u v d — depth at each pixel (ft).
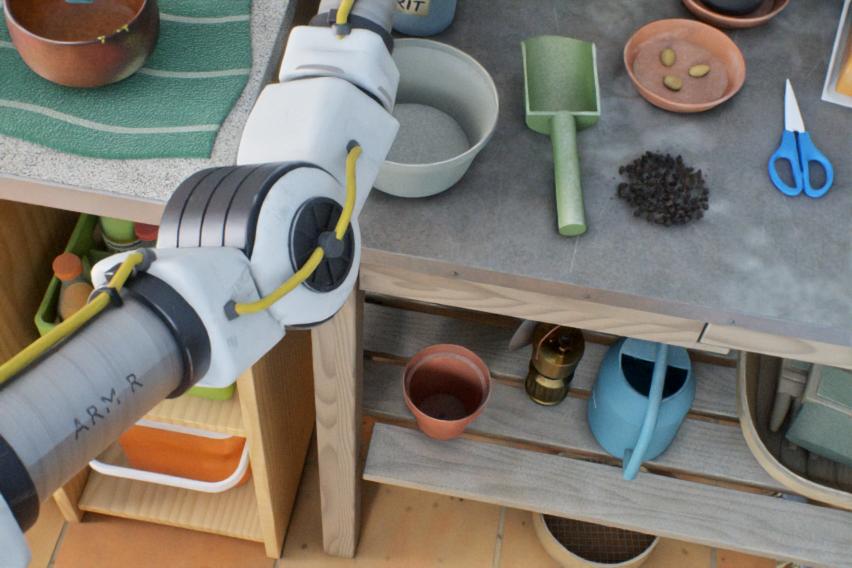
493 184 3.313
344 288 2.218
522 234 3.214
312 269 2.091
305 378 5.329
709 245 3.219
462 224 3.225
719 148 3.429
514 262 3.157
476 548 5.607
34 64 3.125
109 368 1.827
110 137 3.167
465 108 3.377
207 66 3.344
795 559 4.623
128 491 5.535
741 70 3.531
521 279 3.150
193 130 3.196
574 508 4.684
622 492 4.734
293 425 5.207
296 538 5.597
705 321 3.156
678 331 3.477
